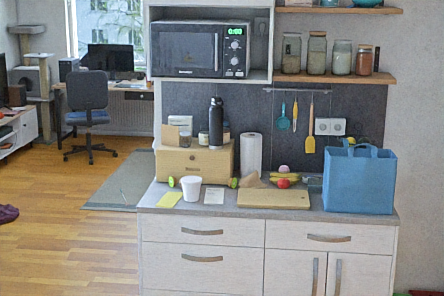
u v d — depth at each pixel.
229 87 3.206
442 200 3.259
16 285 3.869
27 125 6.592
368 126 3.183
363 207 2.721
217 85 3.210
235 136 3.276
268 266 2.814
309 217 2.708
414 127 3.168
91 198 5.342
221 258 2.823
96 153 6.688
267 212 2.735
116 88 6.509
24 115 6.505
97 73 6.078
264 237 2.778
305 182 3.100
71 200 5.311
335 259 2.768
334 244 2.748
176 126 3.070
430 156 3.201
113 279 3.957
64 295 3.756
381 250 2.731
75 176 5.932
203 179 3.069
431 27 3.022
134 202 5.269
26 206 5.165
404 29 3.038
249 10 3.095
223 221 2.776
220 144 3.059
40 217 4.938
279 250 2.786
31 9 7.130
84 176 5.935
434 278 3.387
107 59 6.842
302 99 3.181
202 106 3.250
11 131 6.278
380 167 2.668
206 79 2.880
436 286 3.399
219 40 2.784
